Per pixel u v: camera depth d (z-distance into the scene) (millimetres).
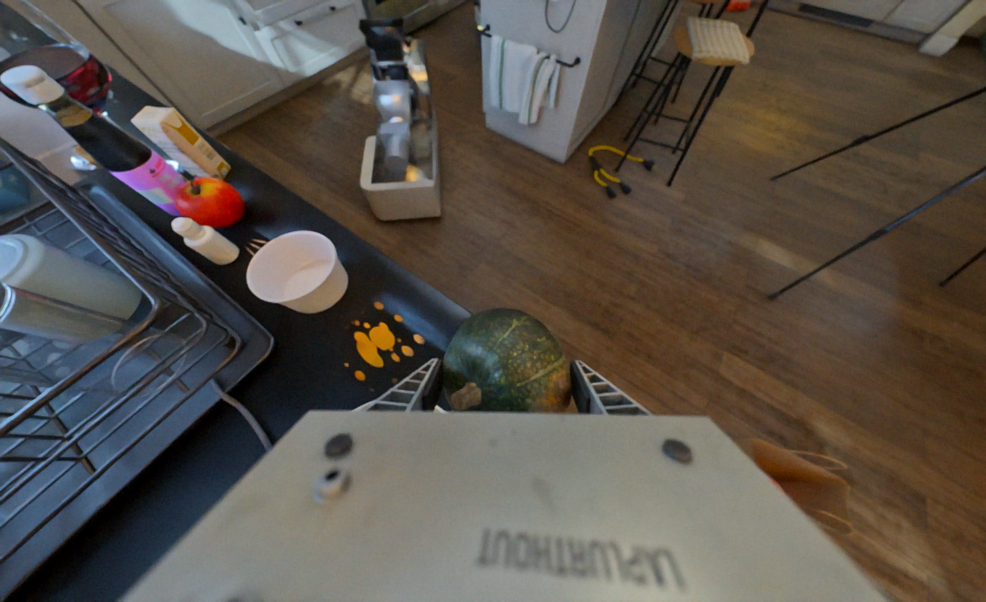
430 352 359
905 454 1139
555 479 63
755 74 2434
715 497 60
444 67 2372
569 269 1492
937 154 1997
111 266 399
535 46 1460
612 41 1507
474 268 1480
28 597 251
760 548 51
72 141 871
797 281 1356
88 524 269
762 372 1271
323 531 53
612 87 1924
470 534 53
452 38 2600
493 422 80
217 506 58
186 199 390
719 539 52
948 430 1184
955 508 1062
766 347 1325
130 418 295
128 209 431
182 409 319
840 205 1754
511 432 77
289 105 2073
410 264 1480
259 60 1815
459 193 1723
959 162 1964
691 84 2343
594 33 1283
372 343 362
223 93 1761
